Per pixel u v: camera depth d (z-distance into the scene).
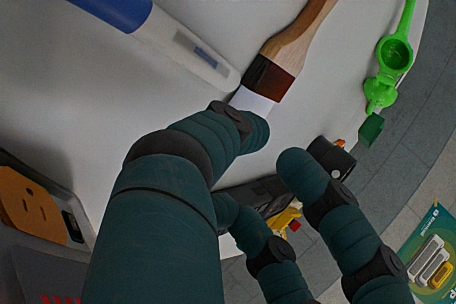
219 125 0.069
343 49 0.273
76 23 0.090
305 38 0.187
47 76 0.095
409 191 1.097
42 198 0.110
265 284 0.097
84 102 0.119
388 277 0.062
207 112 0.074
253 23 0.162
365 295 0.062
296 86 0.255
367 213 1.165
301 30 0.180
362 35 0.285
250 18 0.157
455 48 1.106
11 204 0.080
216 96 0.187
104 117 0.134
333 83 0.314
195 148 0.052
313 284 1.176
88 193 0.159
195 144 0.054
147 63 0.131
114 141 0.149
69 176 0.139
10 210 0.077
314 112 0.331
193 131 0.058
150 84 0.142
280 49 0.177
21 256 0.064
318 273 1.183
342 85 0.340
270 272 0.099
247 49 0.175
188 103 0.173
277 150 0.327
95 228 0.185
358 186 1.218
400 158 1.156
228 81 0.158
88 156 0.141
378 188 1.172
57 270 0.078
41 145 0.113
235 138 0.073
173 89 0.156
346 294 0.070
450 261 0.895
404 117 1.190
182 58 0.125
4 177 0.086
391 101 0.366
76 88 0.110
